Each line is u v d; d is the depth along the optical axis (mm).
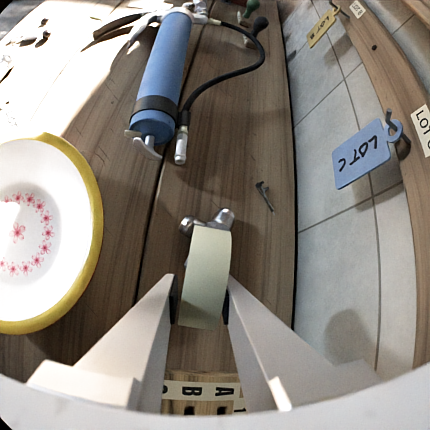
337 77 356
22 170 243
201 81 411
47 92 305
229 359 287
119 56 367
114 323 254
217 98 410
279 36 579
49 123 289
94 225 235
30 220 243
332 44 377
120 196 302
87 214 240
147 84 306
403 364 168
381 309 216
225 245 128
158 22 405
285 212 386
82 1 382
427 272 159
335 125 349
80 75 328
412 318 178
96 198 243
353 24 286
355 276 262
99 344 61
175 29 355
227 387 244
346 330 250
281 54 542
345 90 335
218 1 548
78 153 248
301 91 460
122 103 341
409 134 197
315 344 288
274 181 397
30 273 227
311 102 421
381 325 209
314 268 333
